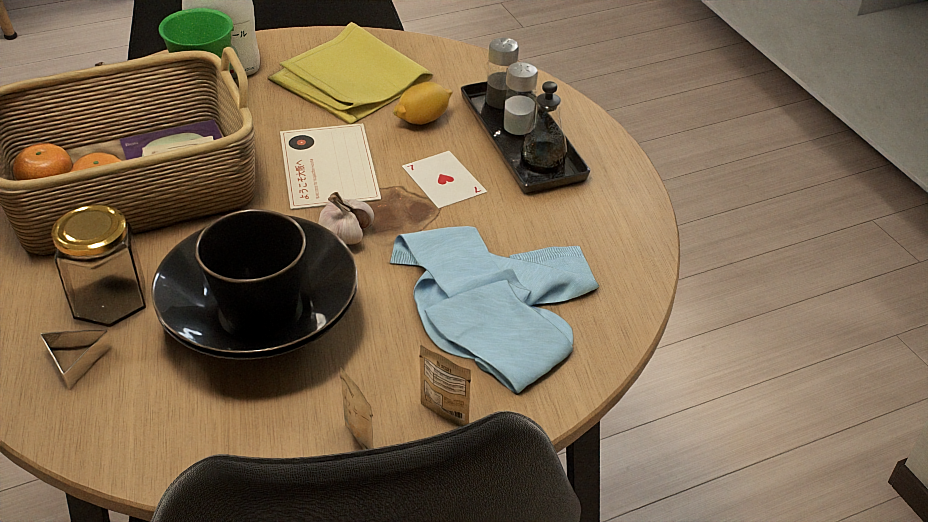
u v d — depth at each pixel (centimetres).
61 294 103.4
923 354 199.4
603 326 102.0
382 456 73.0
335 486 72.6
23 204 101.7
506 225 113.0
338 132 124.7
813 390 191.9
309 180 117.7
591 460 110.0
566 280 104.1
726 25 290.9
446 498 77.0
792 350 199.3
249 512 74.1
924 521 171.1
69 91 115.8
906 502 174.0
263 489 72.3
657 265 108.8
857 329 203.9
